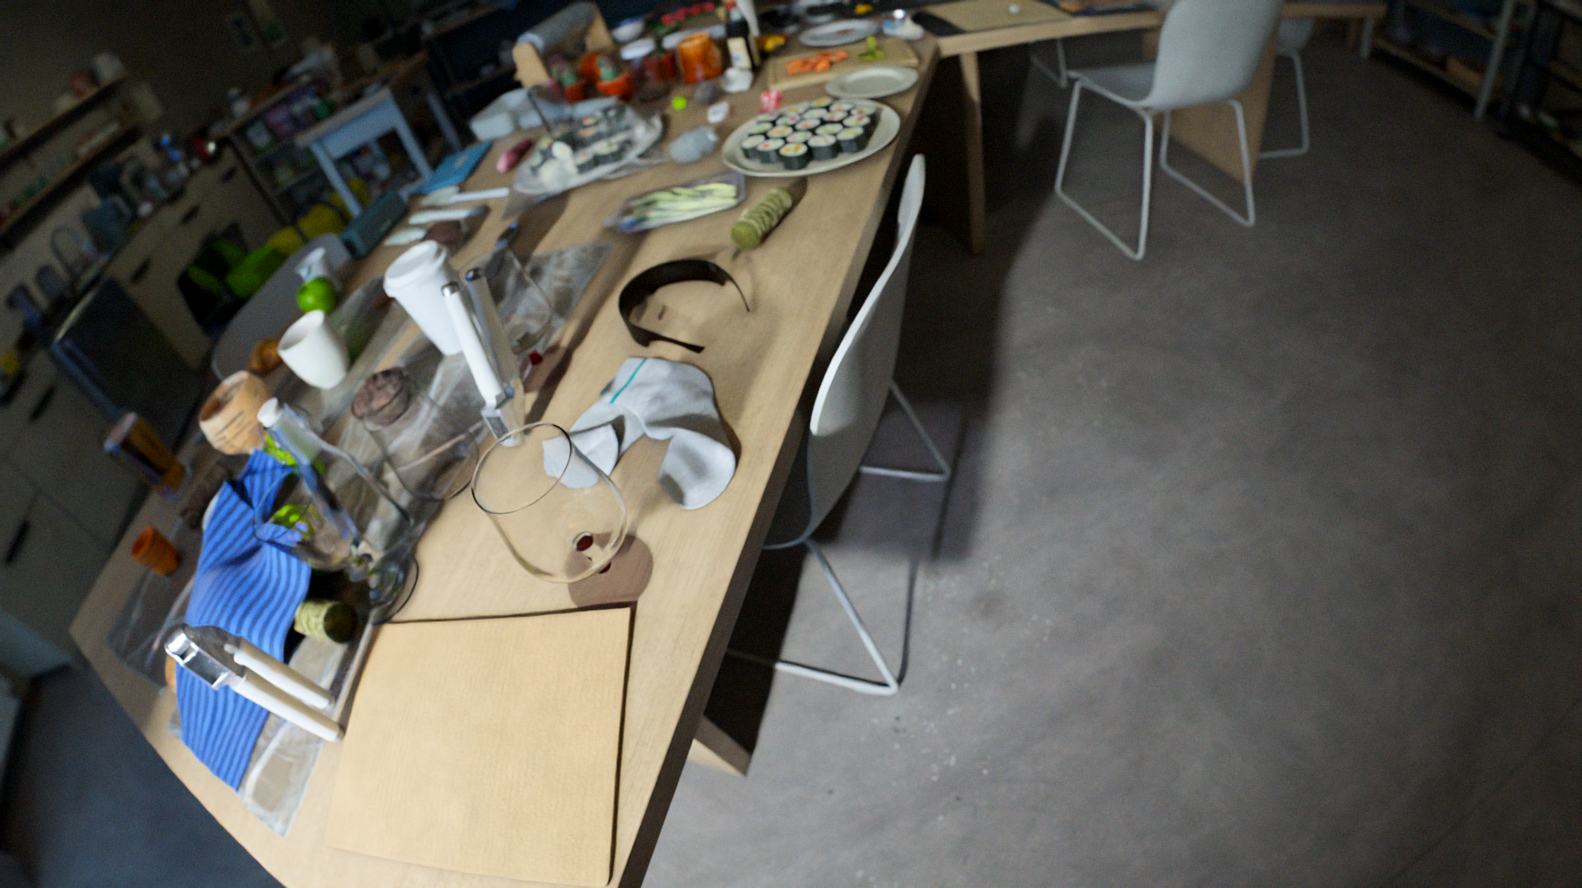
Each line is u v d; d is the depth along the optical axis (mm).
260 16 4176
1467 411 1219
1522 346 1283
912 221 686
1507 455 1109
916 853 976
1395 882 700
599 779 421
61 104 1939
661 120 1202
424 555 593
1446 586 989
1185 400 1452
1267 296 1616
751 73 1225
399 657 516
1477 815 702
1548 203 1655
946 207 2007
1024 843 948
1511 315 1362
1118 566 1232
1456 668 884
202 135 3111
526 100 1528
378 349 876
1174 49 1325
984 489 1416
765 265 781
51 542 1545
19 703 1422
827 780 1089
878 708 1158
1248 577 1144
